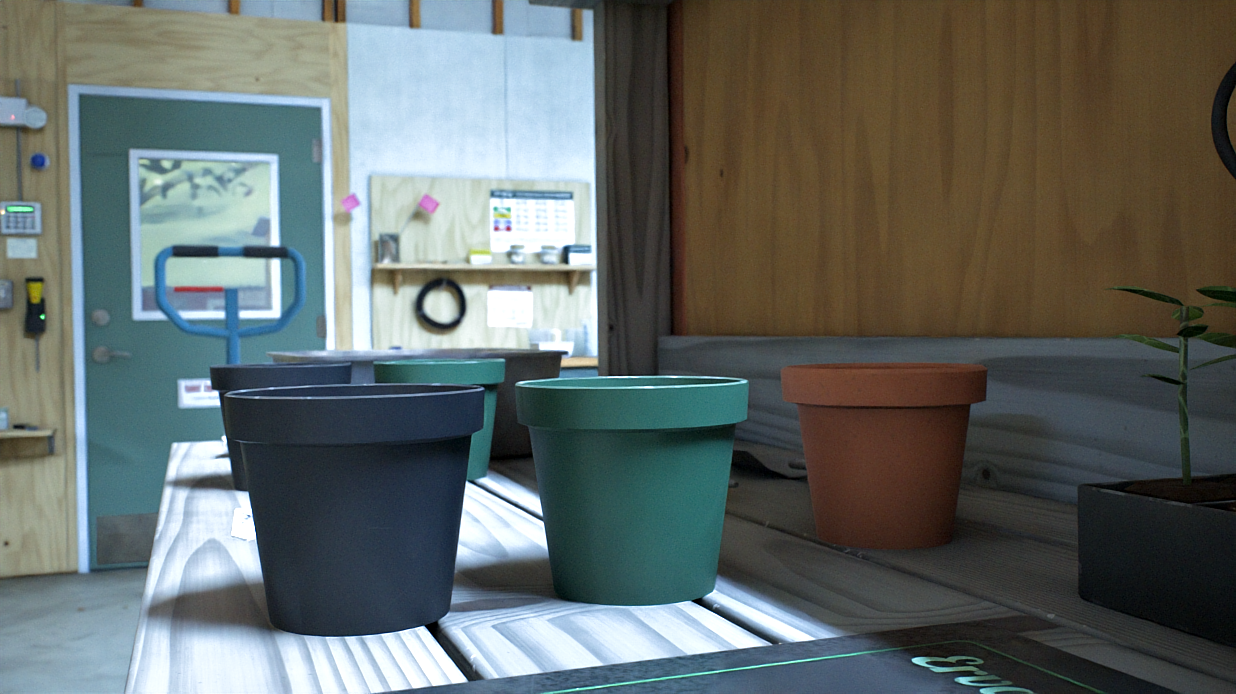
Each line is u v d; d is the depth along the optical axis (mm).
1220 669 394
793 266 1148
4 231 4768
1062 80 790
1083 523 489
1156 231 715
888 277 992
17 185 4808
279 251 2872
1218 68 670
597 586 497
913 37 951
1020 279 834
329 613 450
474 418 474
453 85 5460
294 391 523
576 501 495
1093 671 383
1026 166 825
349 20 5376
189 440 5074
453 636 452
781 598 505
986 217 868
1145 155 722
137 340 4995
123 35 4959
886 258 994
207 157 5079
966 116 888
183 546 649
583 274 5677
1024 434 796
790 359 1105
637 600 494
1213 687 374
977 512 728
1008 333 847
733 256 1275
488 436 934
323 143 5249
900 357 933
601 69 1400
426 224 5404
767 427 1153
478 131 5505
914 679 377
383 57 5344
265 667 412
